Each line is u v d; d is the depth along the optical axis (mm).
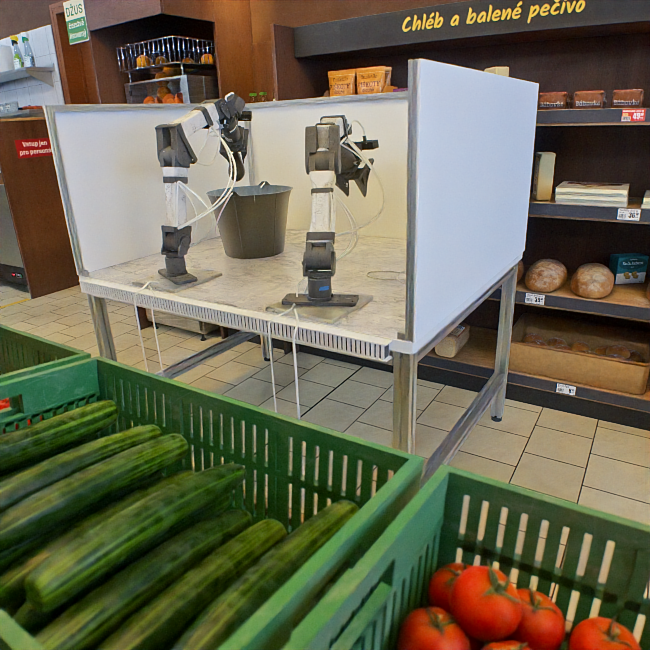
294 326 1270
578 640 456
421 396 2331
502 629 445
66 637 449
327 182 1354
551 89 2164
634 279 2126
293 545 504
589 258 2307
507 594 460
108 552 502
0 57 3911
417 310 1109
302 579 391
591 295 1949
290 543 507
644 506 1602
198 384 2530
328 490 653
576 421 2080
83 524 593
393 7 2416
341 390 2416
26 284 4032
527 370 2190
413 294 1094
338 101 2080
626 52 1976
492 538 543
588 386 2062
